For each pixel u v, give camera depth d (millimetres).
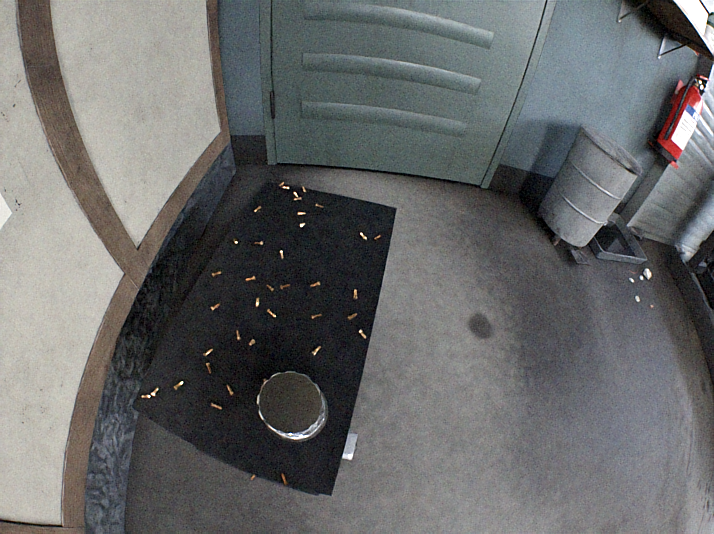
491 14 564
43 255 223
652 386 521
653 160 801
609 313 717
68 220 271
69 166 251
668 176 777
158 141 487
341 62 730
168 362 307
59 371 235
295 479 243
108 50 252
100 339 344
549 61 636
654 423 432
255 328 360
